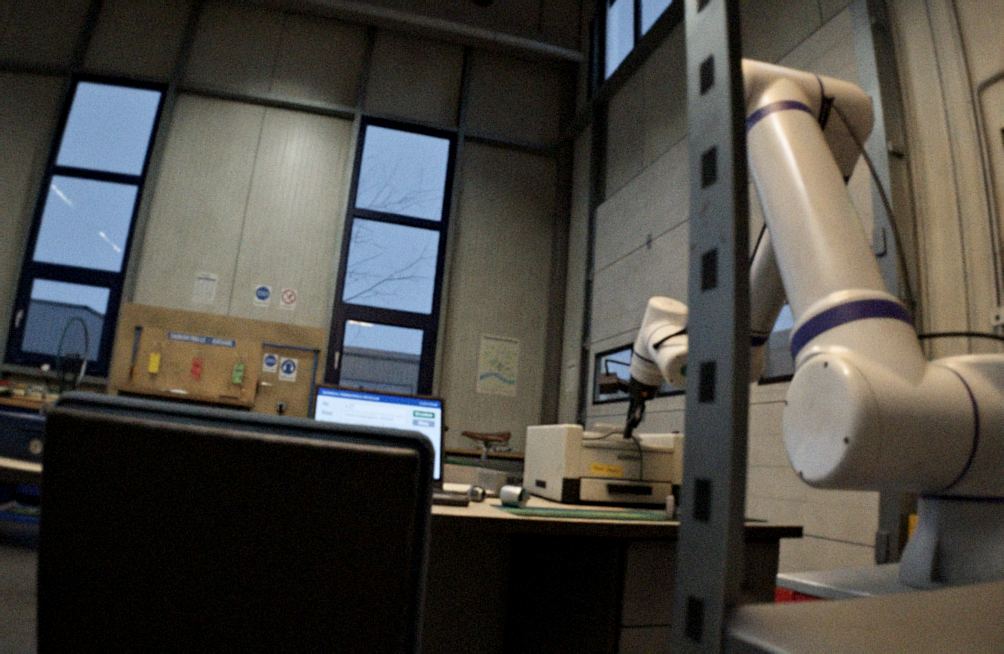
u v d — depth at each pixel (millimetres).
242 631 573
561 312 6128
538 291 6603
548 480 1650
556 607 1507
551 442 1665
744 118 316
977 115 1995
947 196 2145
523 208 6706
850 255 759
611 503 1589
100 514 577
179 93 5942
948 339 2092
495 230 6586
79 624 565
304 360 5723
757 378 1368
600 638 1257
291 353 5702
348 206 6103
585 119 6009
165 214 5741
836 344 698
